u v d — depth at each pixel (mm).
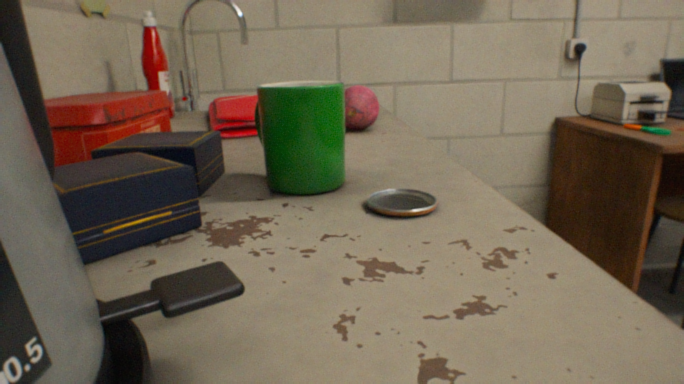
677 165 1827
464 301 216
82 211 261
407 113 1761
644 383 157
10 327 92
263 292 231
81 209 260
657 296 1813
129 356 153
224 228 321
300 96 357
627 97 1499
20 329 95
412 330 195
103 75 934
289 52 1668
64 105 467
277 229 315
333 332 195
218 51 1656
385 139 631
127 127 518
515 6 1655
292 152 373
